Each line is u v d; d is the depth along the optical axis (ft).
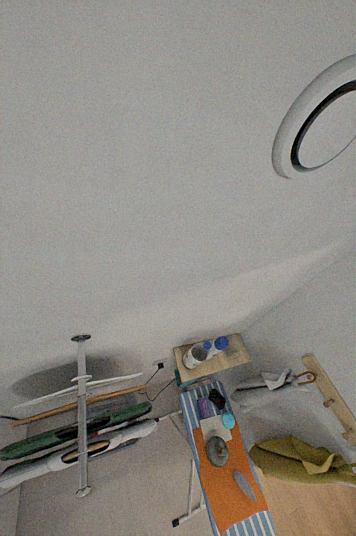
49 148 0.711
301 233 1.657
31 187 0.795
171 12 0.546
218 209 1.177
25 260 1.073
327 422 2.556
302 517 5.519
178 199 1.040
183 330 2.847
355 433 2.234
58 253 1.099
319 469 2.273
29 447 1.762
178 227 1.201
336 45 0.709
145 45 0.581
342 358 2.355
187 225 1.209
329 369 2.496
